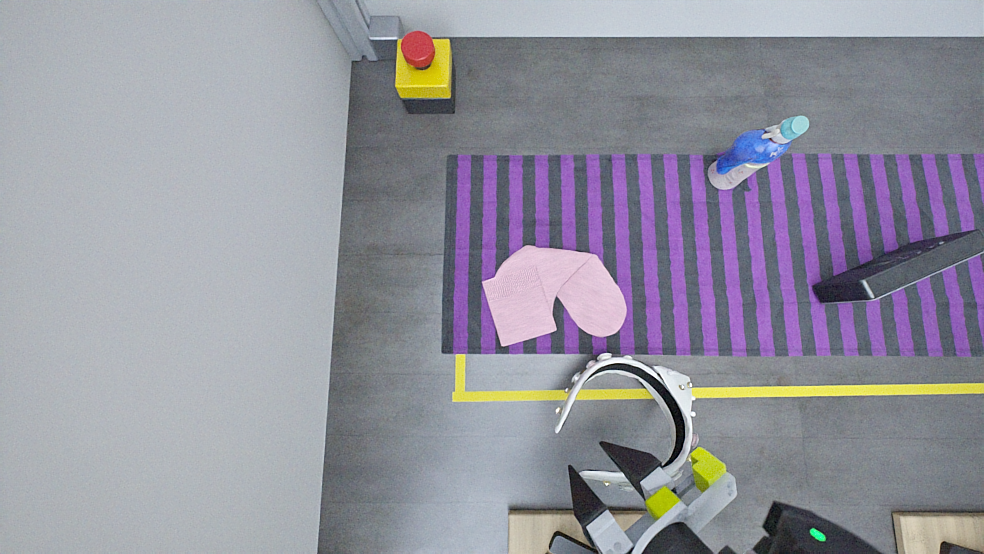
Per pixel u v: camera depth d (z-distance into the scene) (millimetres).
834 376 405
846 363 407
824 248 425
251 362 282
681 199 434
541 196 435
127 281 189
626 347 409
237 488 267
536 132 448
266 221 299
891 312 414
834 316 413
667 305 415
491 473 392
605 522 255
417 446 396
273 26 307
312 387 371
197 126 232
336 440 397
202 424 236
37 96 153
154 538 204
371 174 441
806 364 407
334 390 405
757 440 395
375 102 455
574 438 397
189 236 226
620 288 419
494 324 414
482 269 423
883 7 422
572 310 413
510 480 391
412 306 418
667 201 434
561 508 386
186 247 224
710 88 456
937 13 430
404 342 412
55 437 159
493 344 410
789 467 391
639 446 395
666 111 452
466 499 388
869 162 440
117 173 184
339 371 408
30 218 151
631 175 439
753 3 417
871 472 390
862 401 401
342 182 438
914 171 438
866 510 385
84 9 170
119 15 185
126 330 189
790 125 325
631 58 462
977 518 374
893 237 426
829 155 441
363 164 443
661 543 226
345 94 445
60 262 161
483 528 384
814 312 414
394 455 395
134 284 193
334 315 417
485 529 384
